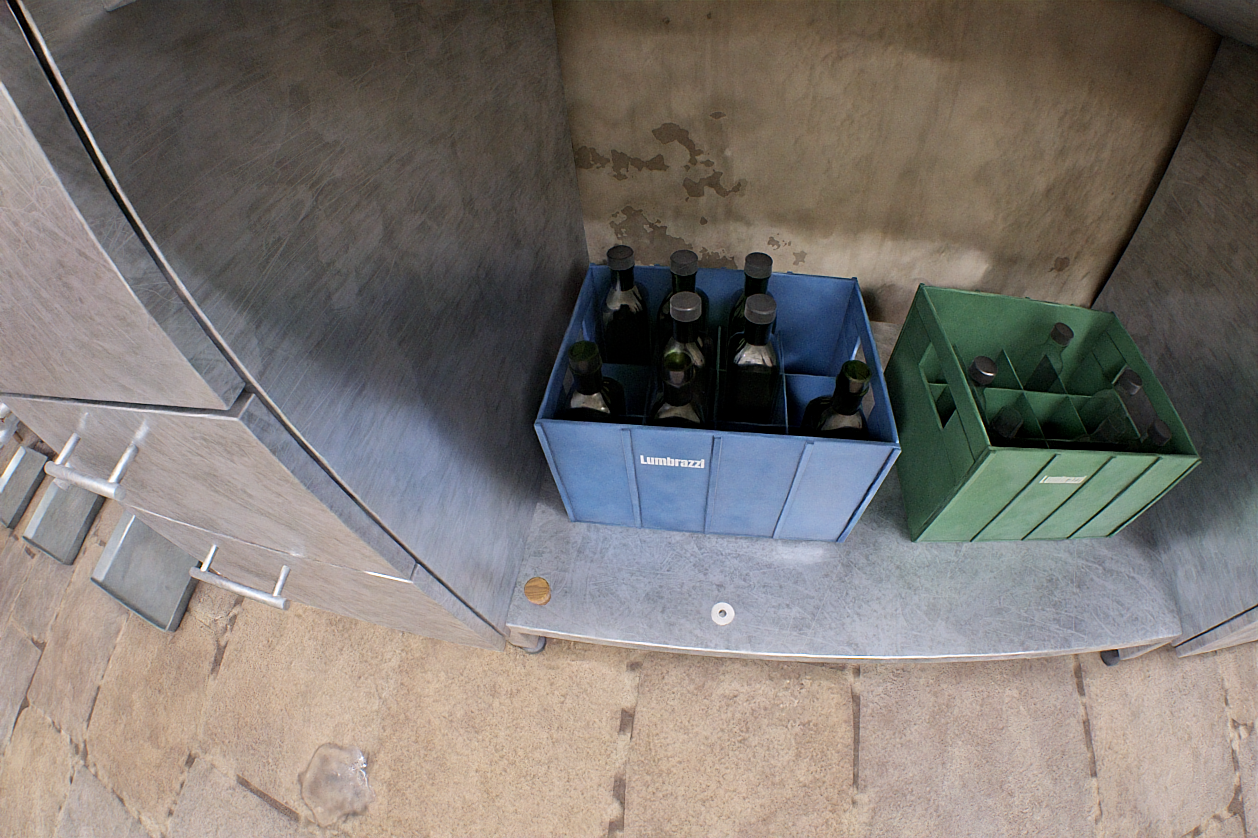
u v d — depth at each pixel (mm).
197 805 532
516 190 507
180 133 135
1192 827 393
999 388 595
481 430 485
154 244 138
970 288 808
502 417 536
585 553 620
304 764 609
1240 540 377
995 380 662
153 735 596
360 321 286
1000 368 648
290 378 231
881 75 554
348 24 212
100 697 621
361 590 434
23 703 565
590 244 865
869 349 528
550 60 543
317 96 209
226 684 680
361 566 359
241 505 301
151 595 775
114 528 844
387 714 670
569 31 567
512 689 698
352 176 255
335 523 287
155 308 145
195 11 117
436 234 363
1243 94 293
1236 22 197
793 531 594
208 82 139
